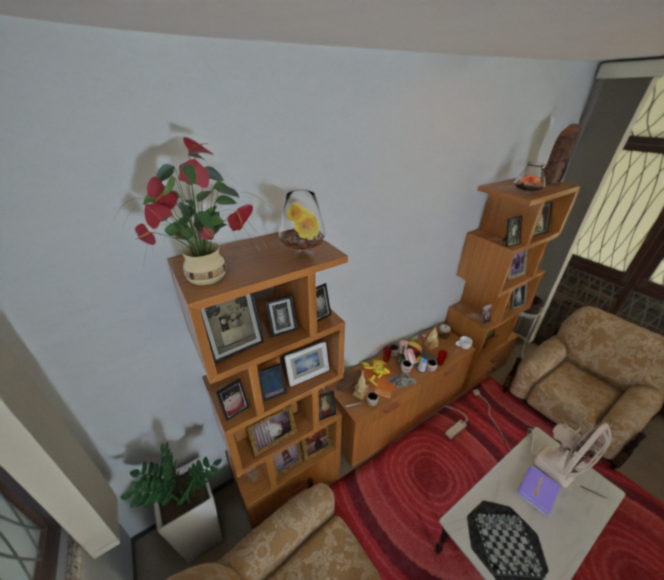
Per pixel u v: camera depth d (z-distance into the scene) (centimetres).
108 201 126.4
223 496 248.2
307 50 140.7
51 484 123.2
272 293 192.0
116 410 170.5
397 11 71.9
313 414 195.7
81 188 120.0
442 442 286.1
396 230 226.1
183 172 103.1
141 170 127.6
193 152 106.8
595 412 270.0
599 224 309.6
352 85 159.5
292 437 199.4
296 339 159.7
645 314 300.5
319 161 169.0
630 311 309.0
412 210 225.7
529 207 241.2
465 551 184.1
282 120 148.8
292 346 158.0
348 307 235.7
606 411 274.8
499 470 221.9
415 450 279.8
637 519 240.0
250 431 182.6
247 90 135.1
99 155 118.4
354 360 271.3
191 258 120.5
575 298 347.0
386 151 189.8
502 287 262.1
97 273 135.8
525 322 385.7
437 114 198.0
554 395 285.2
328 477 247.3
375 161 188.8
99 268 135.4
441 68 183.9
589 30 104.4
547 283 350.6
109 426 172.6
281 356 188.6
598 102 272.6
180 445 207.3
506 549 184.4
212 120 133.2
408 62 170.6
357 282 228.6
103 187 123.4
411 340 293.8
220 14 77.4
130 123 119.1
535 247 278.0
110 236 132.2
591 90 280.4
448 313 318.5
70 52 103.4
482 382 343.3
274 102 143.2
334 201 186.0
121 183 126.0
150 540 225.1
